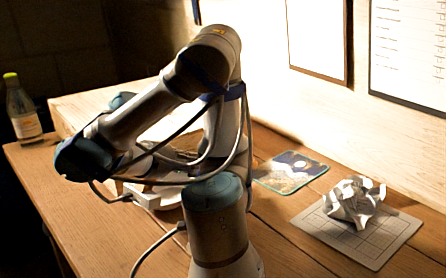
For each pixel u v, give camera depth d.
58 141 1.162
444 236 0.817
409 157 0.906
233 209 0.608
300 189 0.962
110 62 2.200
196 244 0.605
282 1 1.060
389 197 0.940
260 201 0.913
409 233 0.819
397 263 0.744
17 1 1.844
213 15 1.318
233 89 0.667
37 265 1.513
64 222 0.830
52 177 0.986
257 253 0.702
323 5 0.941
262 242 0.788
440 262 0.749
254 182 0.986
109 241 0.781
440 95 0.788
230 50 0.595
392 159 0.944
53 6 1.951
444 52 0.757
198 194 0.593
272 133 1.243
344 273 0.718
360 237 0.804
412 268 0.733
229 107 0.676
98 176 0.552
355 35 0.917
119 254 0.749
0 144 1.605
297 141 1.188
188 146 1.000
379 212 0.881
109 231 0.808
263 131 1.255
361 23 0.895
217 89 0.565
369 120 0.961
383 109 0.920
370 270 0.726
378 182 0.998
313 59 1.017
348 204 0.857
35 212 1.750
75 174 0.543
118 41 2.085
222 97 0.574
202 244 0.602
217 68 0.551
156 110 0.562
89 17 2.076
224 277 0.624
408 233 0.818
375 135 0.961
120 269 0.715
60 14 1.979
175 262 0.734
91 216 0.850
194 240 0.604
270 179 0.993
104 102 1.160
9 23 1.841
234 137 0.699
